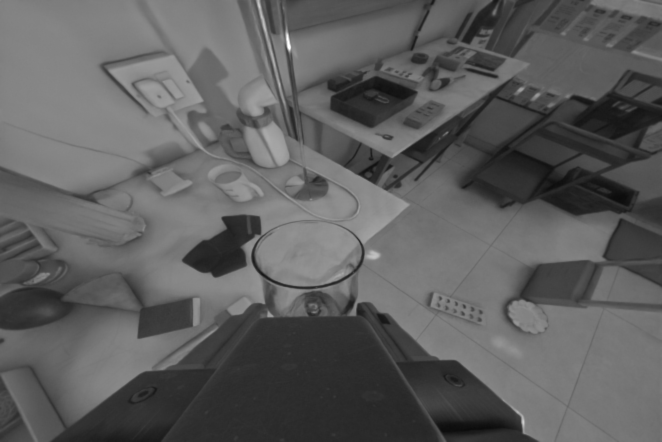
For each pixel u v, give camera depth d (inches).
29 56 9.77
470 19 34.00
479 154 69.91
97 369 10.81
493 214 57.19
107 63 11.56
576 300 36.32
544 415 35.56
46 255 13.57
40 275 12.07
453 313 42.01
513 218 56.86
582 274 39.06
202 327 12.04
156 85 12.24
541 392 37.19
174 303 11.81
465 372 2.04
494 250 51.44
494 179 55.80
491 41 37.92
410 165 65.34
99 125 13.40
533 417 35.34
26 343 11.20
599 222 57.80
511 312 43.53
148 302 12.56
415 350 2.90
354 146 42.94
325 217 16.38
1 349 11.01
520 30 42.96
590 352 40.94
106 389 10.42
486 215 56.88
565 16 39.83
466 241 52.32
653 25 35.26
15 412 9.62
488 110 60.45
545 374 38.63
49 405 9.88
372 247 50.03
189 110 16.30
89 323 11.84
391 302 43.73
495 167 58.27
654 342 42.54
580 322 43.76
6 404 9.78
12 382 9.72
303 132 28.04
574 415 35.78
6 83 9.93
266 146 15.83
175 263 13.86
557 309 44.88
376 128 19.58
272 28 15.44
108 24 10.55
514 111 56.85
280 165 18.63
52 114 11.68
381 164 20.71
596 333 42.81
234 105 18.47
